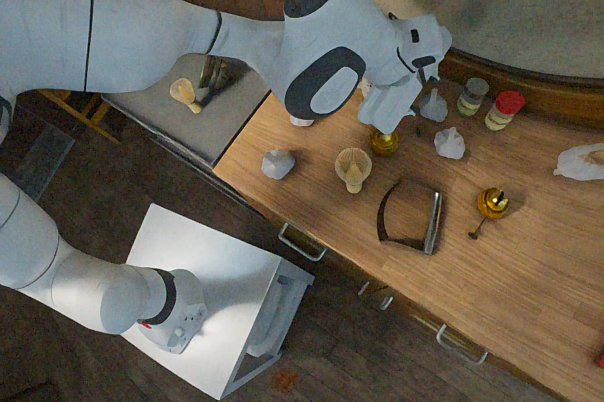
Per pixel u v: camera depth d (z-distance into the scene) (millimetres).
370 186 542
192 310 695
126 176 1833
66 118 1946
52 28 181
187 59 867
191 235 789
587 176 390
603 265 399
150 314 576
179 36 256
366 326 1228
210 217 1580
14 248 291
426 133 539
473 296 436
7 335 1780
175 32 245
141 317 562
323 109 362
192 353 697
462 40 473
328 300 1307
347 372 1188
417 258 484
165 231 815
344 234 531
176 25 243
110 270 409
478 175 488
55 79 212
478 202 463
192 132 770
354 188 523
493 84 487
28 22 175
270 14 759
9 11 170
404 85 410
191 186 1668
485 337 412
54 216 1957
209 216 1584
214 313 712
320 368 1225
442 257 471
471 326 423
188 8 281
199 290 725
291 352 1281
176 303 639
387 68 354
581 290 396
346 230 533
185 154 1138
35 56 189
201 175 1456
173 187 1700
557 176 447
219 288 727
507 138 489
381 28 304
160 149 1812
